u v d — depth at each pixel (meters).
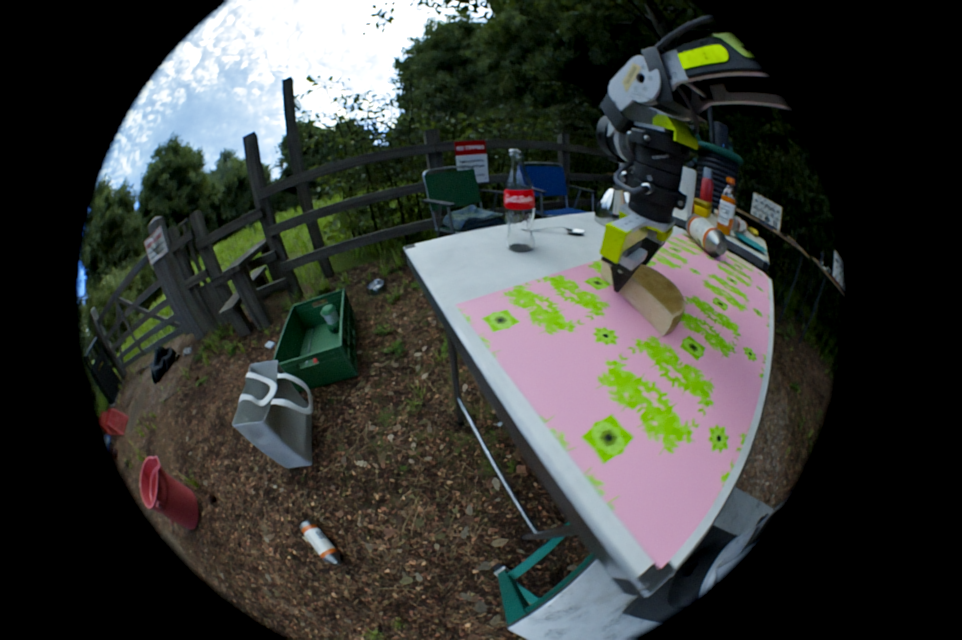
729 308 0.191
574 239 0.434
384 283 1.796
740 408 0.087
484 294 0.293
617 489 0.090
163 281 1.025
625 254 0.191
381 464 0.699
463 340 0.228
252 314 1.426
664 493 0.073
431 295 0.314
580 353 0.191
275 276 1.986
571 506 0.095
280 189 1.363
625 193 0.440
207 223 8.873
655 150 0.139
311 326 1.445
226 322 1.627
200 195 7.560
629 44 2.365
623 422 0.128
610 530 0.069
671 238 0.426
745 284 0.227
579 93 5.088
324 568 0.302
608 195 0.478
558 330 0.220
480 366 0.198
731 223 0.444
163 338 1.190
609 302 0.247
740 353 0.130
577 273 0.312
